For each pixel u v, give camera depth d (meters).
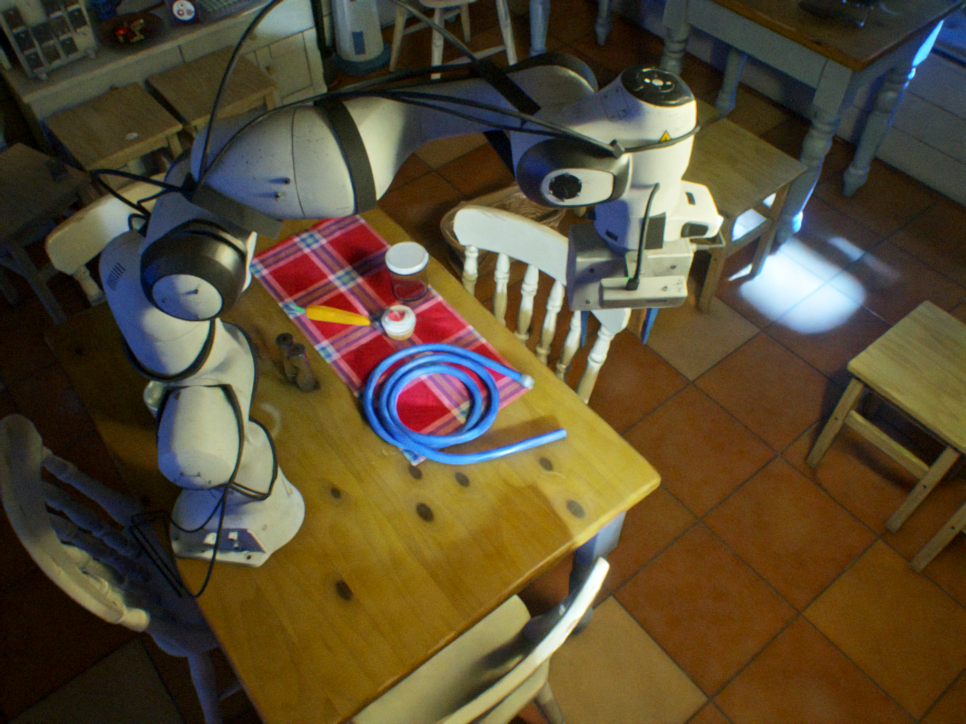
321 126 0.778
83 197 2.507
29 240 2.936
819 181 3.073
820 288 2.733
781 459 2.324
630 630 2.027
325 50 3.451
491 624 1.587
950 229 2.896
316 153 0.772
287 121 0.781
